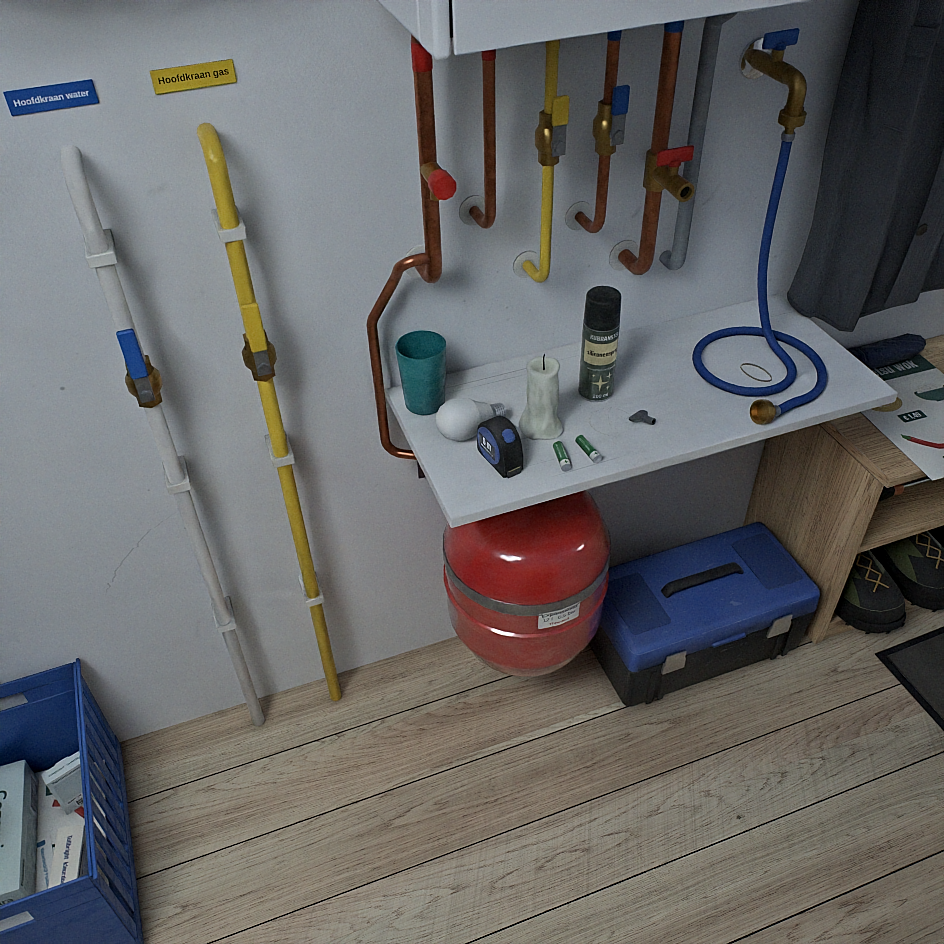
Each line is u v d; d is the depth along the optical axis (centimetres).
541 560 133.4
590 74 115.4
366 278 123.0
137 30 94.5
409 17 81.1
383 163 113.3
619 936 139.9
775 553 172.9
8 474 123.0
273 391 122.5
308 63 102.6
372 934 141.1
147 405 116.3
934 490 172.9
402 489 151.1
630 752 162.9
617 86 107.6
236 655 154.0
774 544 174.7
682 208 129.1
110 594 143.3
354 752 164.5
